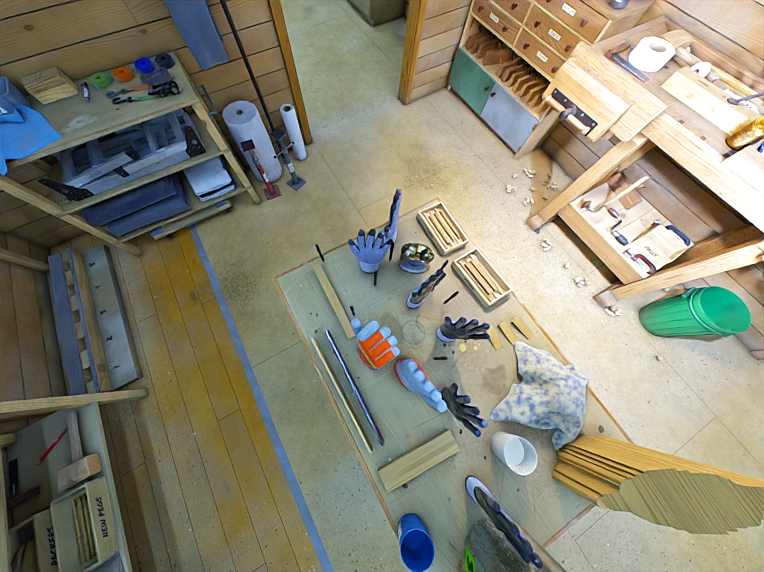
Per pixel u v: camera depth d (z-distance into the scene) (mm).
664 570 1236
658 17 1297
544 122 1807
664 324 1509
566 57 1481
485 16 1762
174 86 1134
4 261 1478
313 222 1873
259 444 1399
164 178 1508
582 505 665
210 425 1428
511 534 492
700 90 1008
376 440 711
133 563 1228
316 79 2392
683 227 1591
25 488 1062
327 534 1272
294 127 1794
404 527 604
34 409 965
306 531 1275
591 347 1589
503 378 768
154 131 1452
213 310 1647
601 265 1777
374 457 697
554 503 666
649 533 1283
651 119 1045
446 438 698
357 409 737
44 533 954
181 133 1359
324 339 802
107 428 1418
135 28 1152
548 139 2047
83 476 1030
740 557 1254
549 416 699
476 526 639
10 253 1485
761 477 1366
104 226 1847
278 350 1567
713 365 1559
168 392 1483
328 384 759
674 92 1066
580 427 671
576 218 1615
